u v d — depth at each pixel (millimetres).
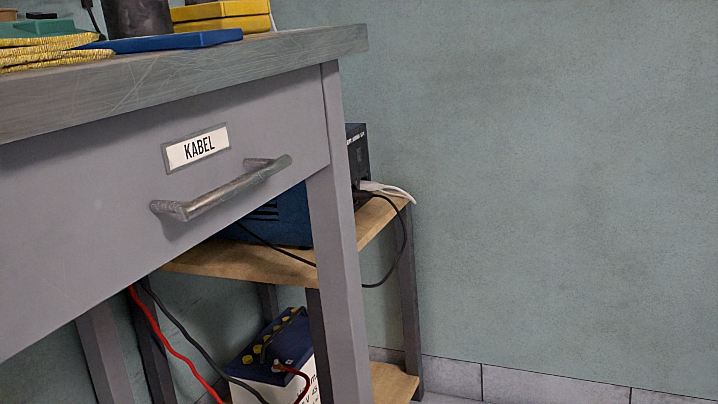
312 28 600
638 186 1019
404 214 1175
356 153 1052
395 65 1126
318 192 655
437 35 1074
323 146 615
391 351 1359
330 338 719
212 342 1281
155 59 344
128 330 1055
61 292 329
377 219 1048
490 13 1024
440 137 1137
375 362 1363
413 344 1272
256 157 501
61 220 327
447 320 1269
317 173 647
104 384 949
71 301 335
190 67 373
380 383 1285
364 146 1084
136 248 379
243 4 614
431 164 1163
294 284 858
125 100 325
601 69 981
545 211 1101
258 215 945
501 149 1096
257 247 975
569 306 1144
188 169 422
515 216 1128
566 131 1037
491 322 1226
